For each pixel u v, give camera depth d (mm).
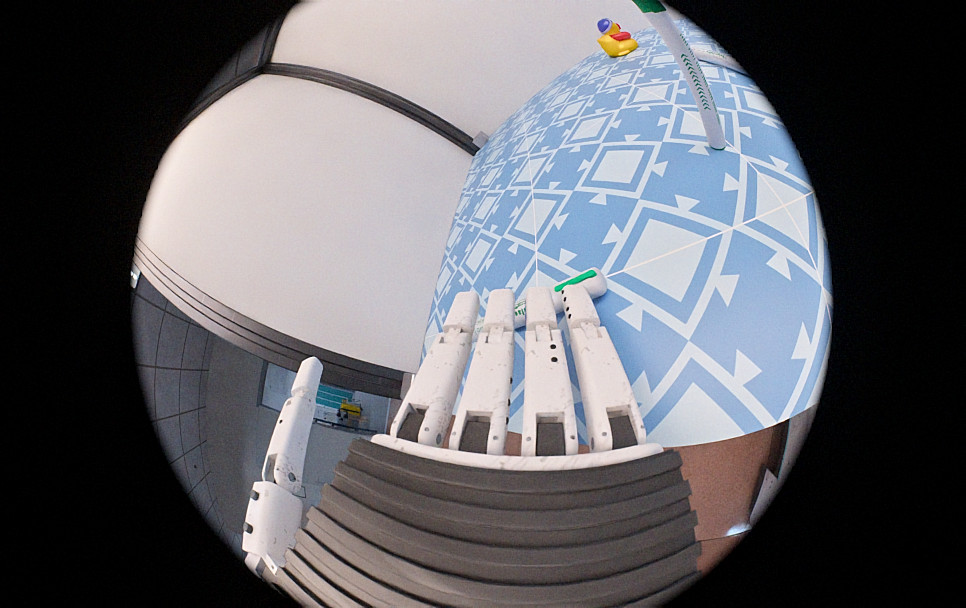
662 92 81
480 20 173
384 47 223
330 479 1800
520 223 222
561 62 266
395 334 304
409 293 337
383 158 362
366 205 319
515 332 172
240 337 130
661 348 78
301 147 236
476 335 188
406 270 344
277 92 159
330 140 282
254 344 142
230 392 1271
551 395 55
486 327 94
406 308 327
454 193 471
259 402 1594
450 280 327
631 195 114
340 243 277
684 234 78
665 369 73
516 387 149
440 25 184
